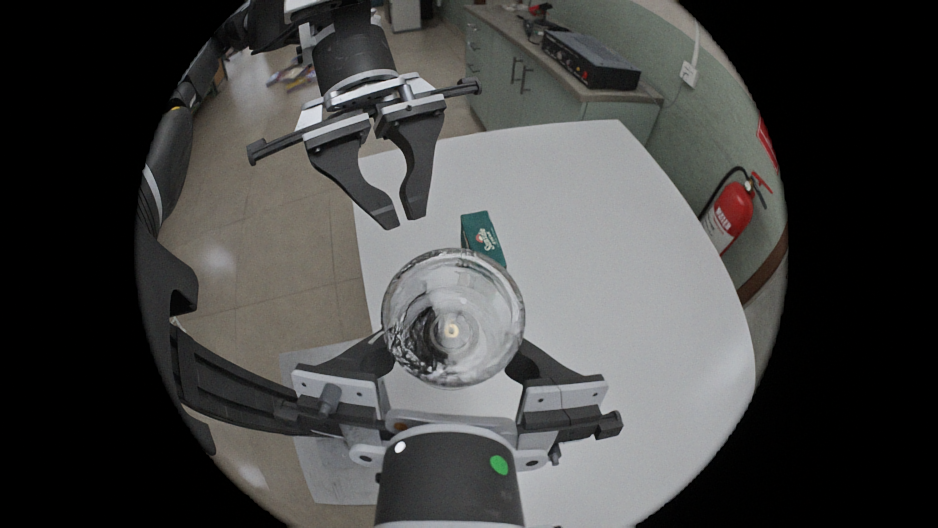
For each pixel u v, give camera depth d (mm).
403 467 89
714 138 740
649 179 732
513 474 95
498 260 392
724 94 589
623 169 746
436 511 68
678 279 570
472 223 421
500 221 644
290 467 889
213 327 1202
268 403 264
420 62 2571
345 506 822
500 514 70
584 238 624
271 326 1240
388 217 201
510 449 109
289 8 108
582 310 540
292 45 3372
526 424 128
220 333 1191
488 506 72
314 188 1691
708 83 648
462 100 2167
